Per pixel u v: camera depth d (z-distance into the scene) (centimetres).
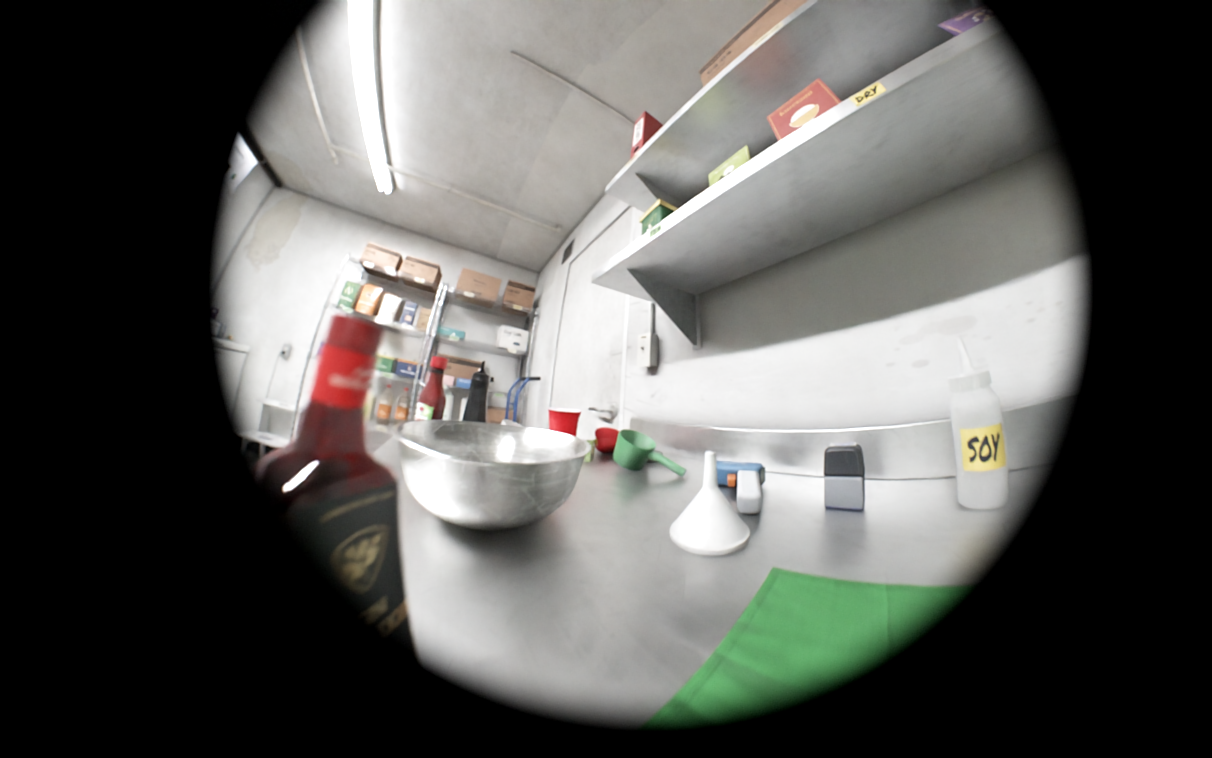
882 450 28.5
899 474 25.0
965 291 25.9
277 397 88.7
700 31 79.7
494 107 109.0
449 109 104.5
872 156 27.7
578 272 177.3
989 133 17.7
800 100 39.3
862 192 34.3
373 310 145.4
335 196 144.4
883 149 26.2
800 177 33.8
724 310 67.6
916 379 29.4
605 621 9.5
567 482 22.3
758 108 54.4
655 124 87.7
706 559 16.9
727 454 50.5
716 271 63.1
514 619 8.3
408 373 151.4
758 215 42.8
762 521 23.1
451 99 99.4
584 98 110.4
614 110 117.5
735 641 7.6
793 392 46.5
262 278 96.1
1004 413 16.3
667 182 81.2
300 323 117.2
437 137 119.4
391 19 54.0
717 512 20.9
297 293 119.2
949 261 28.7
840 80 43.1
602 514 26.2
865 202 36.3
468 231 214.2
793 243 50.0
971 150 21.2
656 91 107.5
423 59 76.0
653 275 66.1
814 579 11.6
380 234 183.4
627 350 98.9
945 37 24.8
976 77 12.9
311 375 115.0
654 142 66.8
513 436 35.2
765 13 43.1
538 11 69.5
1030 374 15.4
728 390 59.1
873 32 30.9
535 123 121.7
